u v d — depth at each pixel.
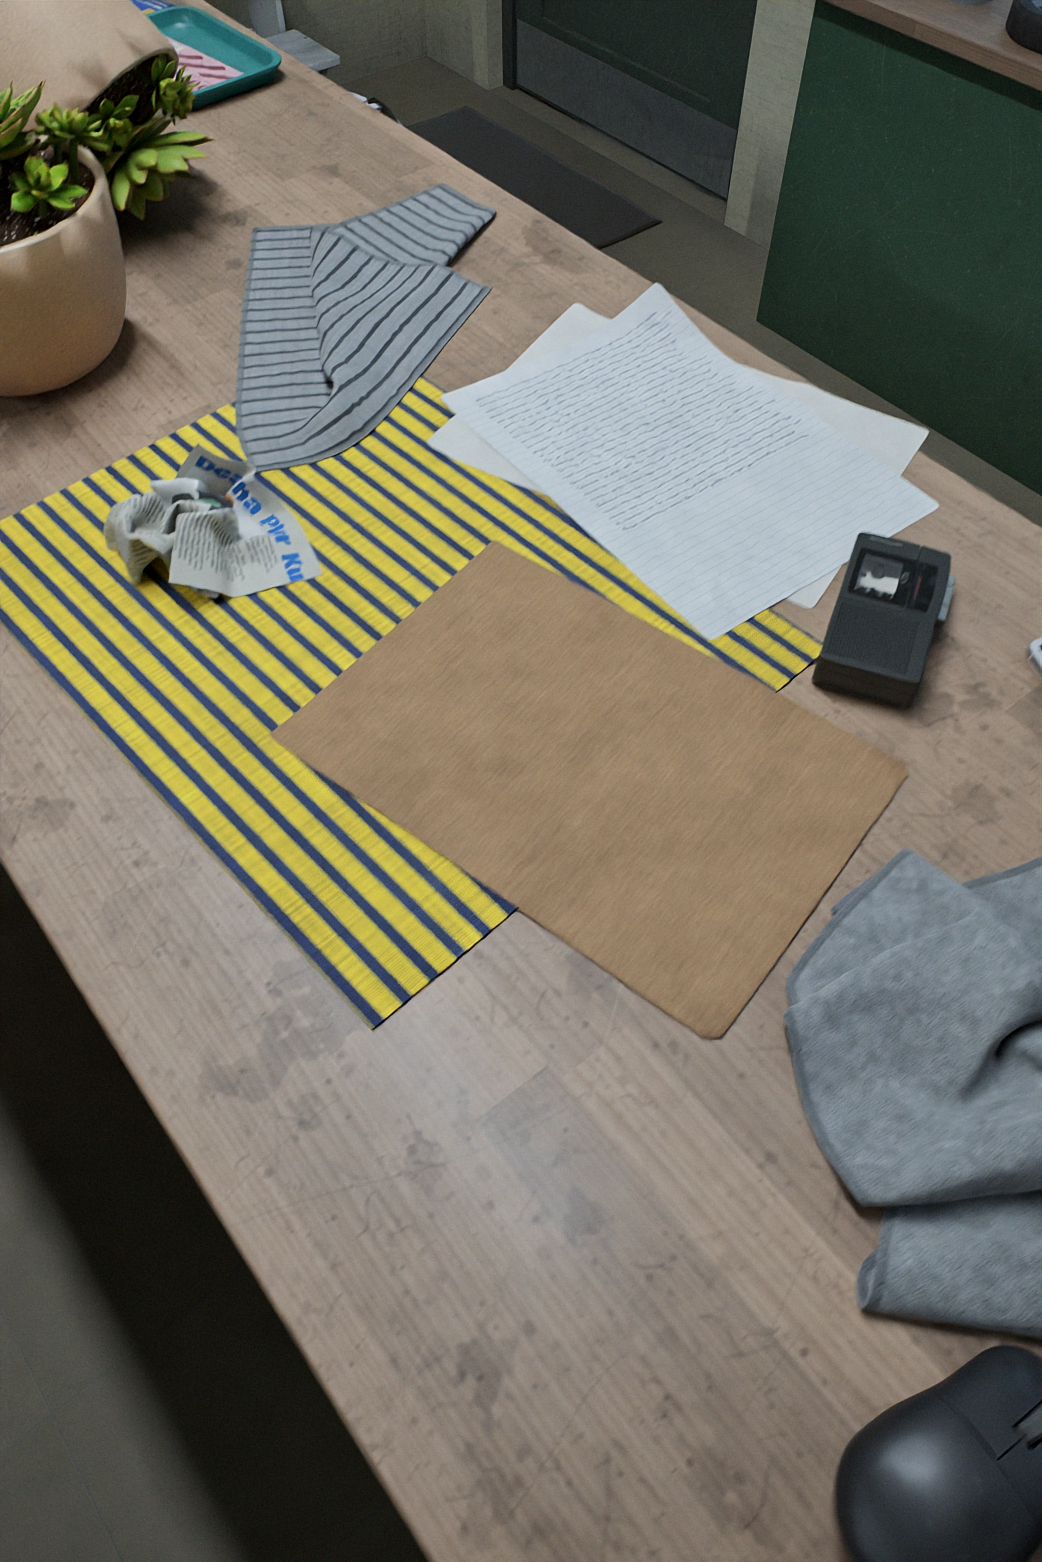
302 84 1.127
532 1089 0.514
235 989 0.544
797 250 2.288
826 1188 0.487
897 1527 0.388
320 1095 0.513
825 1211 0.482
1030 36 1.728
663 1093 0.513
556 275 0.917
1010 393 2.069
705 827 0.596
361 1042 0.528
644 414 0.805
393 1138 0.501
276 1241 0.476
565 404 0.813
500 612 0.688
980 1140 0.475
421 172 1.019
